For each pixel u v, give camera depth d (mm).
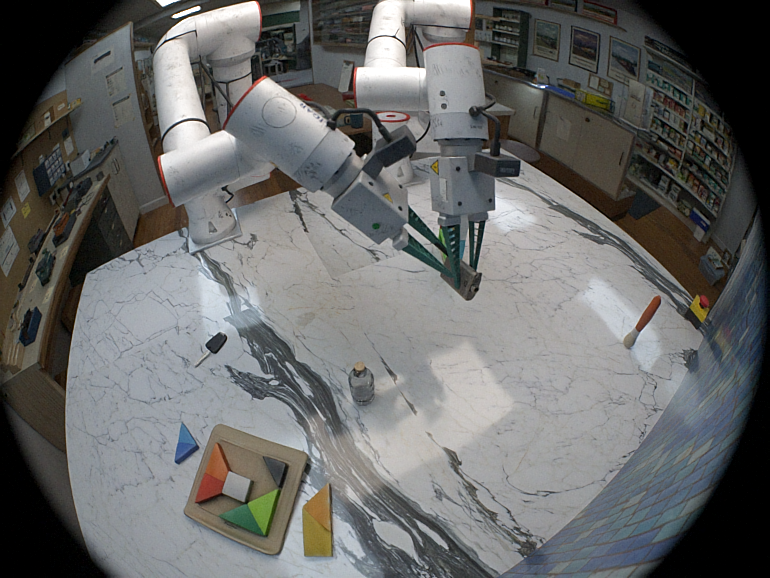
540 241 849
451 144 400
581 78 3570
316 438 503
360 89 454
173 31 391
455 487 440
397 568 352
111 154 1956
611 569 124
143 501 382
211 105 6176
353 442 499
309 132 324
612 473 410
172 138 359
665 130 2512
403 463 473
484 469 457
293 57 5576
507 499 417
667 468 217
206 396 548
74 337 625
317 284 745
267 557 355
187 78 393
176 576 291
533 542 356
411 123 911
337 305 701
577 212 967
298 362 605
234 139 377
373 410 539
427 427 515
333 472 463
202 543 353
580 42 3147
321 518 396
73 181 1601
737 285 418
